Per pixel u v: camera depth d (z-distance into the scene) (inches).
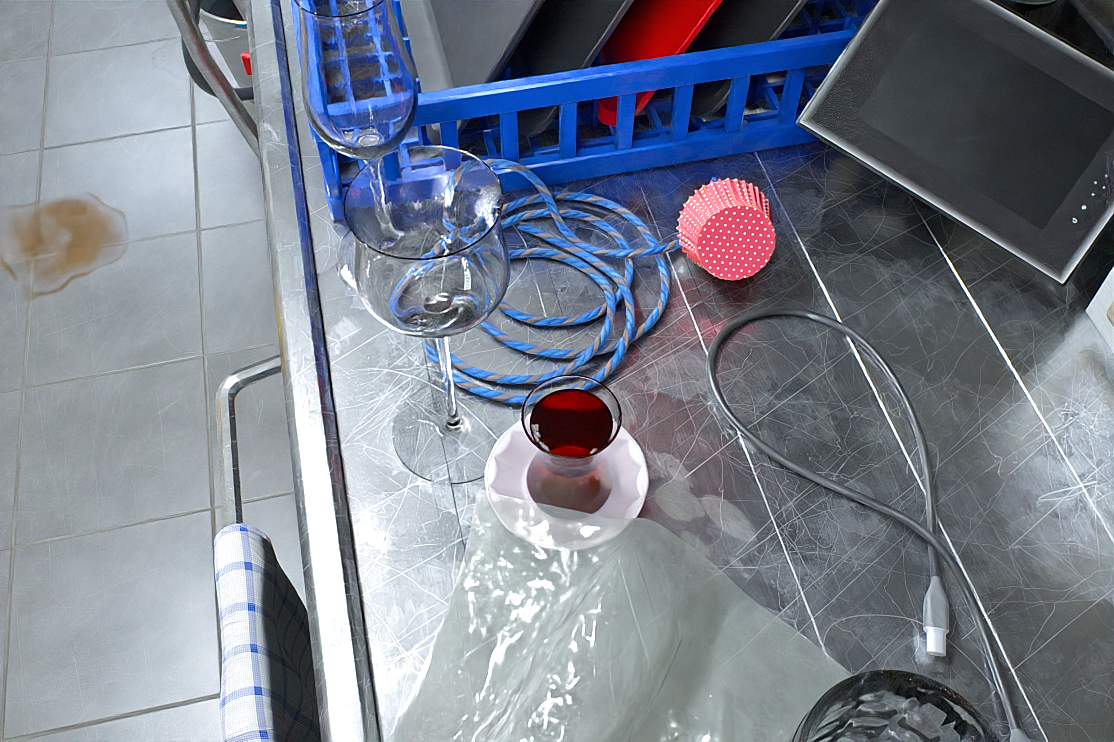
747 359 28.67
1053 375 28.41
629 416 27.58
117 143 83.50
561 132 31.00
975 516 25.90
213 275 75.46
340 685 22.89
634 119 34.32
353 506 25.99
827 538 25.54
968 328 29.34
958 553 25.26
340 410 27.64
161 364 70.84
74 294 74.38
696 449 27.00
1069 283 30.33
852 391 28.07
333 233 31.32
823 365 28.57
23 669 58.48
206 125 84.76
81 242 77.25
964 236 31.38
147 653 59.09
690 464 26.73
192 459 66.52
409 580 24.85
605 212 31.87
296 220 30.97
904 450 26.97
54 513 64.21
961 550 25.31
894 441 27.16
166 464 66.29
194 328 72.64
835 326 29.14
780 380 28.27
